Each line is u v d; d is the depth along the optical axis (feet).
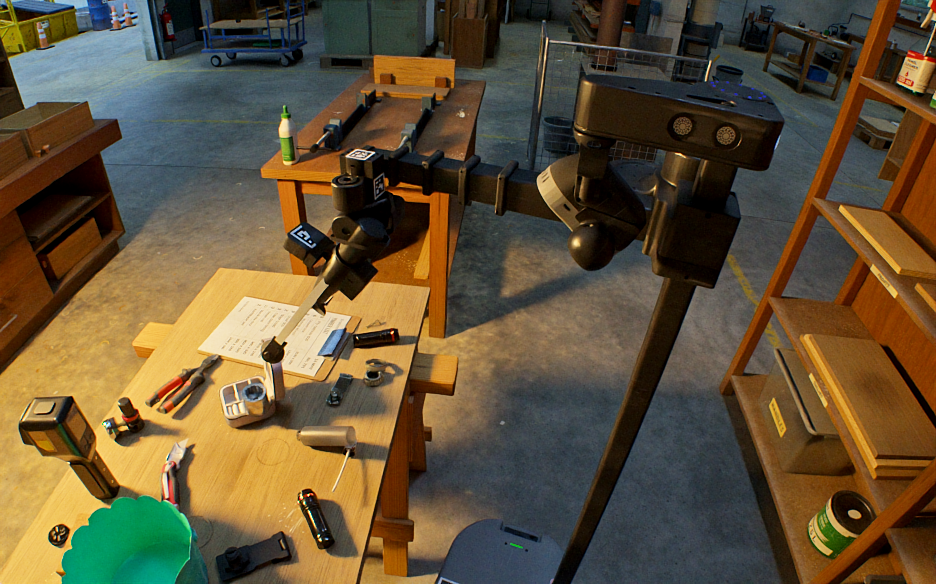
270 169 5.930
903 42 25.441
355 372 3.680
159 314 7.553
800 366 5.657
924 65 3.683
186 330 3.907
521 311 8.128
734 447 6.204
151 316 7.505
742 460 6.047
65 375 6.414
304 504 2.728
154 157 12.309
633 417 2.555
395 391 3.563
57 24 27.182
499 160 12.880
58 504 2.639
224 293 4.303
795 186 13.232
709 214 1.793
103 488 2.651
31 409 2.273
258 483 2.917
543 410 6.561
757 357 7.573
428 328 7.683
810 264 9.926
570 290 8.648
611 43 9.964
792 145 16.192
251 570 2.471
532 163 10.764
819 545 4.619
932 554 3.264
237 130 13.895
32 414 2.250
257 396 3.190
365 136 6.879
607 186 1.669
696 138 1.491
